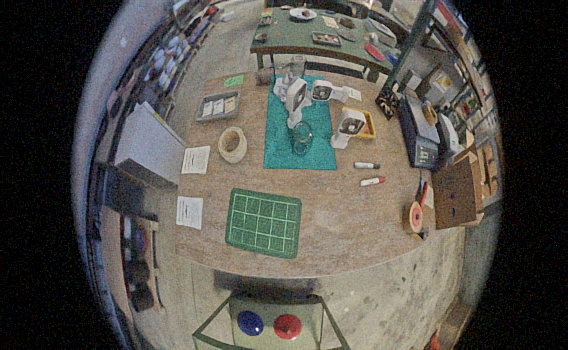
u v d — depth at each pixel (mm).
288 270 436
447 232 1158
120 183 1353
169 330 843
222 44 2055
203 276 1137
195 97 1695
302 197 496
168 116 1640
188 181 508
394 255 433
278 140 547
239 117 577
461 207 259
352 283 1136
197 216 469
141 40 1010
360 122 421
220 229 466
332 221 475
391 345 816
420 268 1090
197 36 1976
